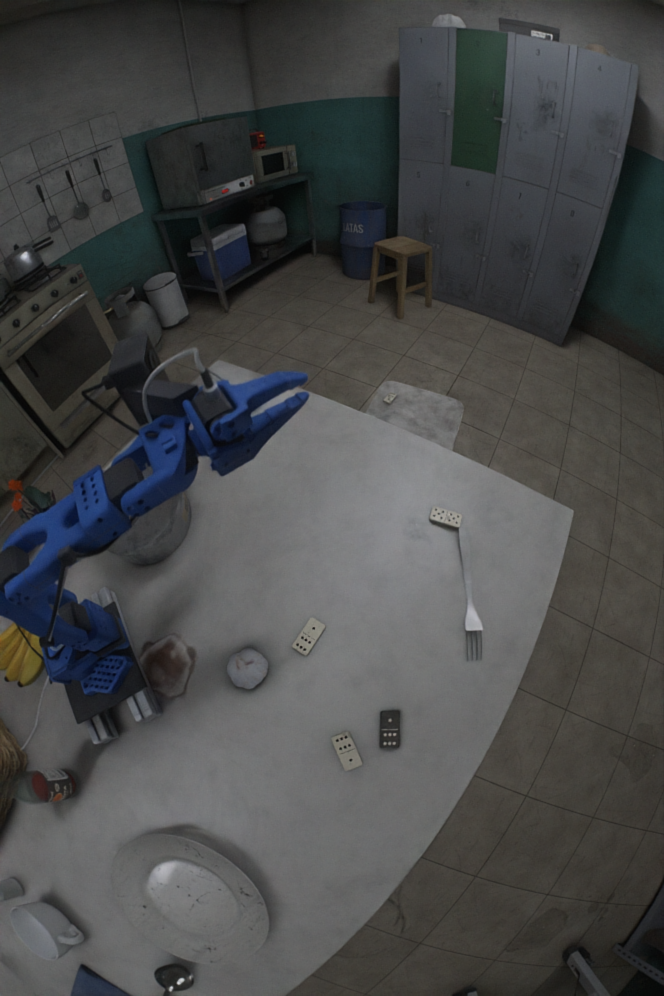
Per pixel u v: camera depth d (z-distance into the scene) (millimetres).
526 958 382
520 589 456
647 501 1319
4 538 1417
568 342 1984
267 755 364
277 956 194
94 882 232
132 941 178
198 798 330
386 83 1286
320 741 373
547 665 1023
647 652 972
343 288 2382
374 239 2157
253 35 1105
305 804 329
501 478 555
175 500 490
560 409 1644
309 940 212
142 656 433
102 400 1731
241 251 2199
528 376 1785
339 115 1627
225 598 477
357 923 228
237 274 2251
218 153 1459
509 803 788
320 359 1912
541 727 912
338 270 2576
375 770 349
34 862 225
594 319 1934
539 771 830
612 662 984
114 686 364
